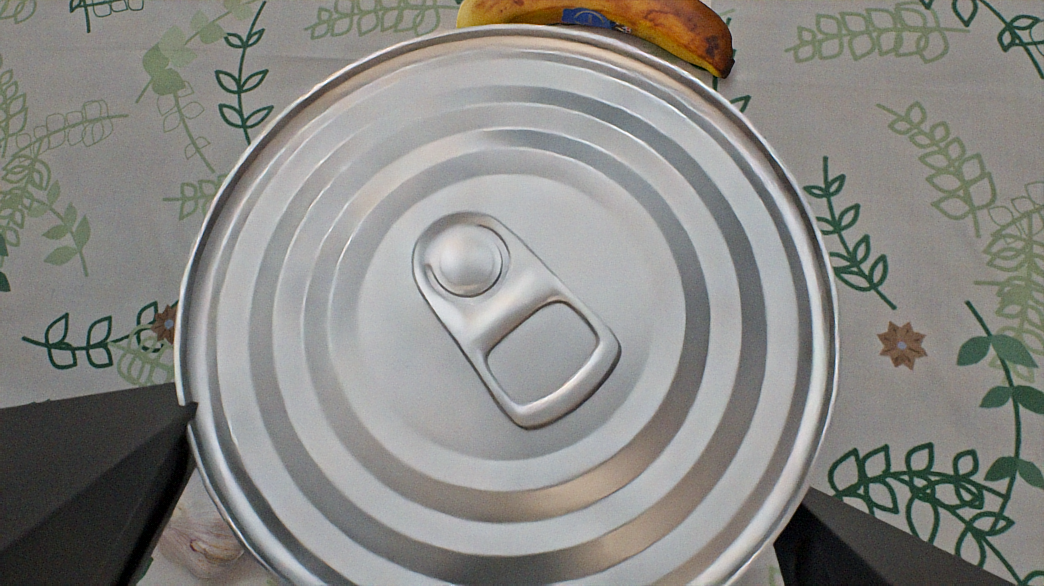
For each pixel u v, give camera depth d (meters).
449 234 0.095
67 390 0.405
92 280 0.420
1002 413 0.336
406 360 0.090
